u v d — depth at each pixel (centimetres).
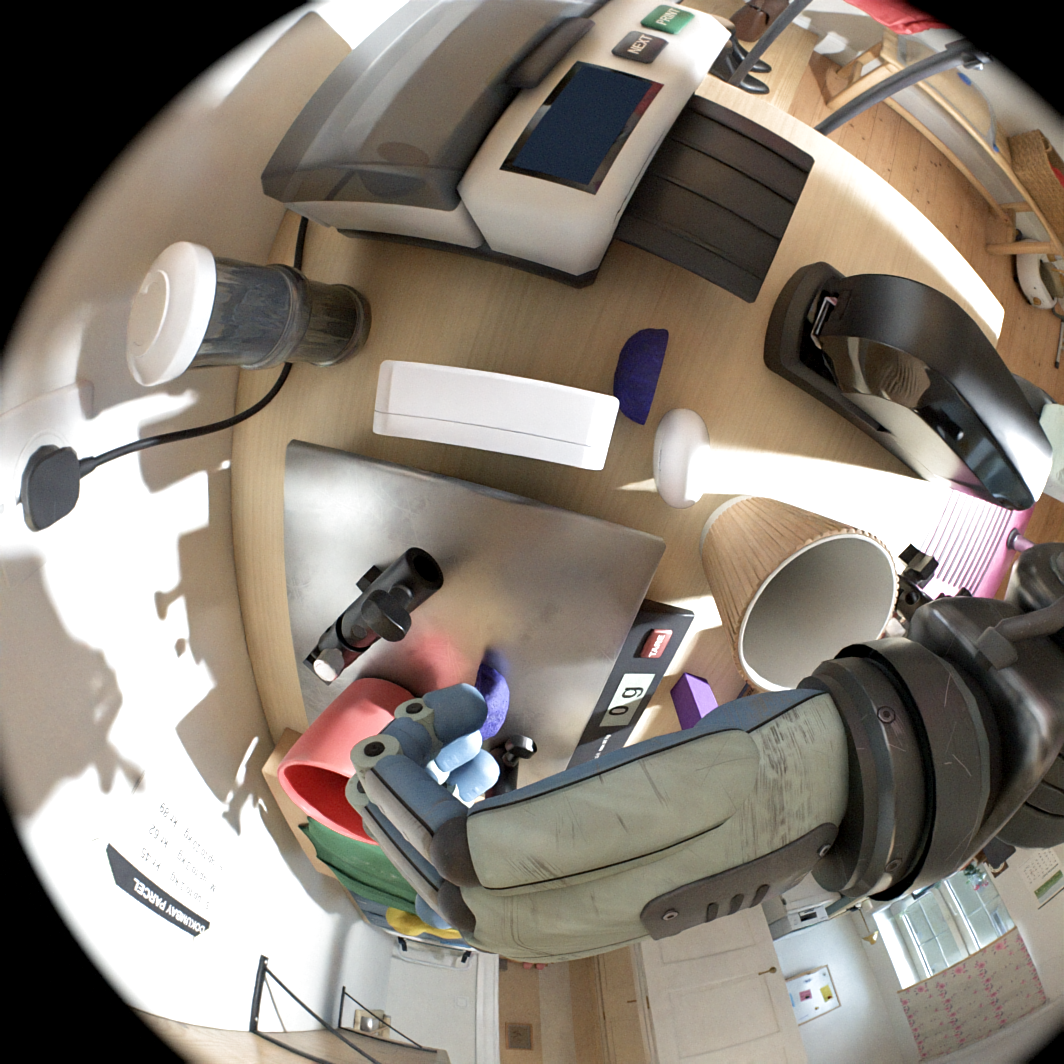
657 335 18.3
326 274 16.5
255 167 7.6
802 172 12.7
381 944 102.3
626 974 203.4
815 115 55.7
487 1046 94.6
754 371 22.7
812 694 7.2
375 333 19.2
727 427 24.3
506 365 21.4
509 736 29.8
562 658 26.5
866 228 17.4
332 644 18.8
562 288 19.5
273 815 33.8
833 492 27.0
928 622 8.1
